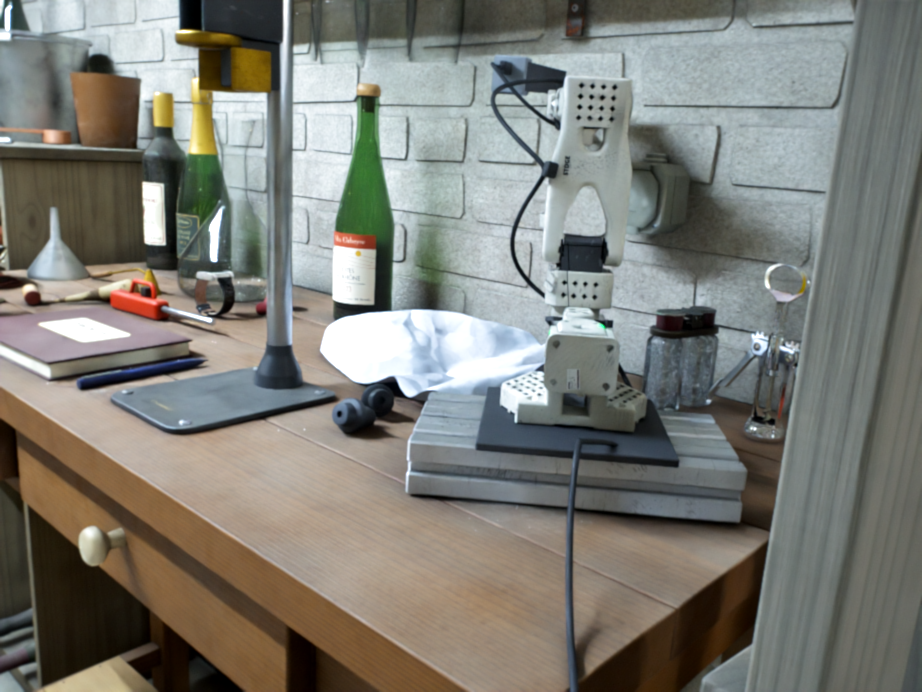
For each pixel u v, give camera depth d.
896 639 0.208
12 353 0.833
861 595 0.183
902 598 0.203
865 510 0.173
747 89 0.809
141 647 1.619
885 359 0.164
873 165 0.161
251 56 0.674
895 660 0.211
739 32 0.810
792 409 0.180
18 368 0.816
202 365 0.865
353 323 0.932
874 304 0.164
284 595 0.470
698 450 0.577
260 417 0.714
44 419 0.695
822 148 0.769
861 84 0.161
